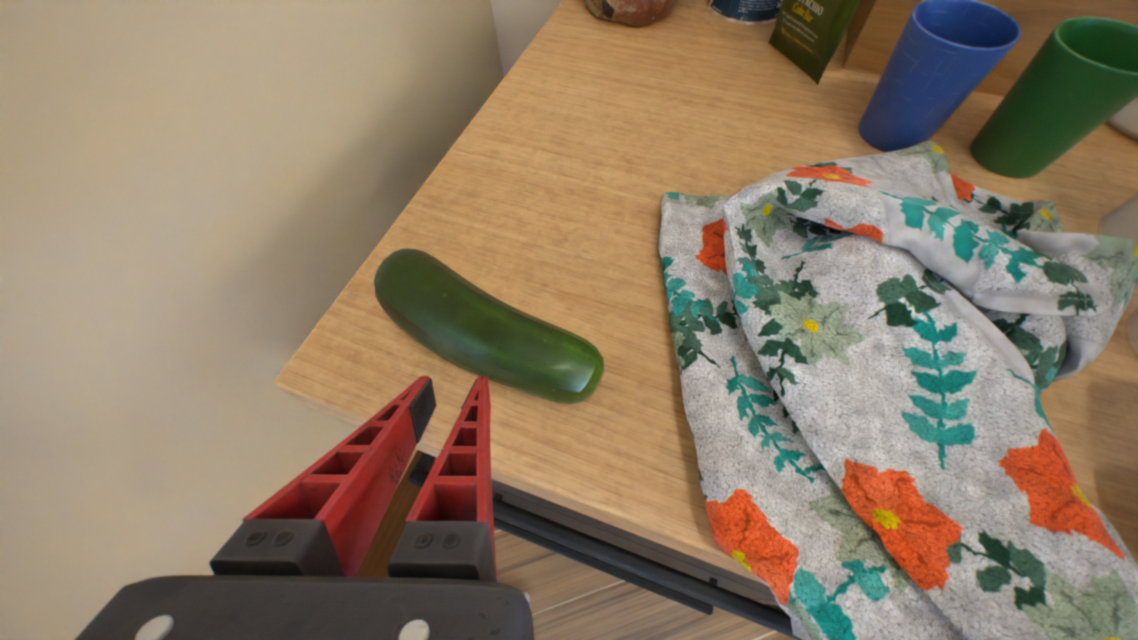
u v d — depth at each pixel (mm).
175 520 404
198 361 382
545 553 840
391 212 562
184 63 310
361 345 274
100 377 317
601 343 272
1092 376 257
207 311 376
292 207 425
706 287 276
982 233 223
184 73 312
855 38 397
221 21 324
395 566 107
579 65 422
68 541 328
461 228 321
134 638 86
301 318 474
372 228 538
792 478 216
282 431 495
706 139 366
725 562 226
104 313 309
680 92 398
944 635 173
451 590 95
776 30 420
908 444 207
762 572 184
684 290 272
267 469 491
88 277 295
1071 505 180
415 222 325
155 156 310
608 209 328
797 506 206
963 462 200
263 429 469
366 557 736
